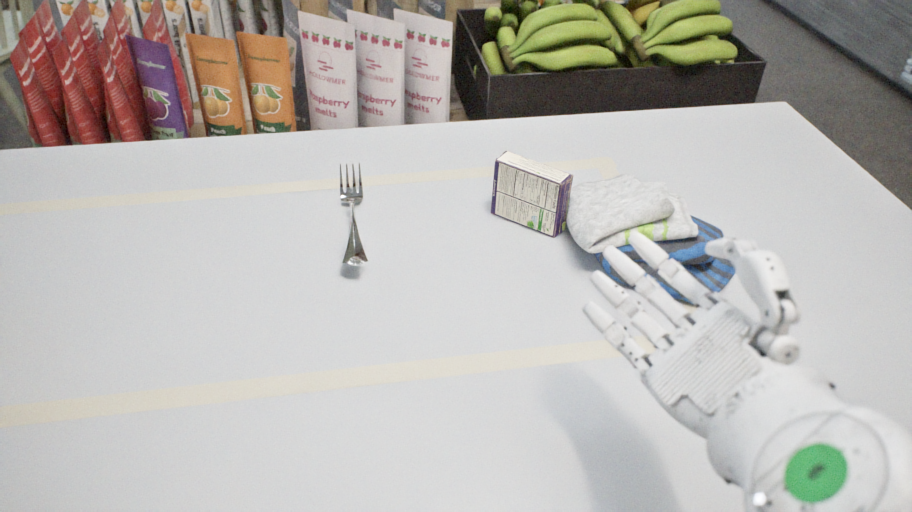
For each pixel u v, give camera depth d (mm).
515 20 1360
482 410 629
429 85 1224
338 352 679
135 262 774
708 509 559
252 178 908
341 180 894
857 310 742
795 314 418
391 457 589
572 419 624
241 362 666
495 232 832
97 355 668
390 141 988
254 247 799
